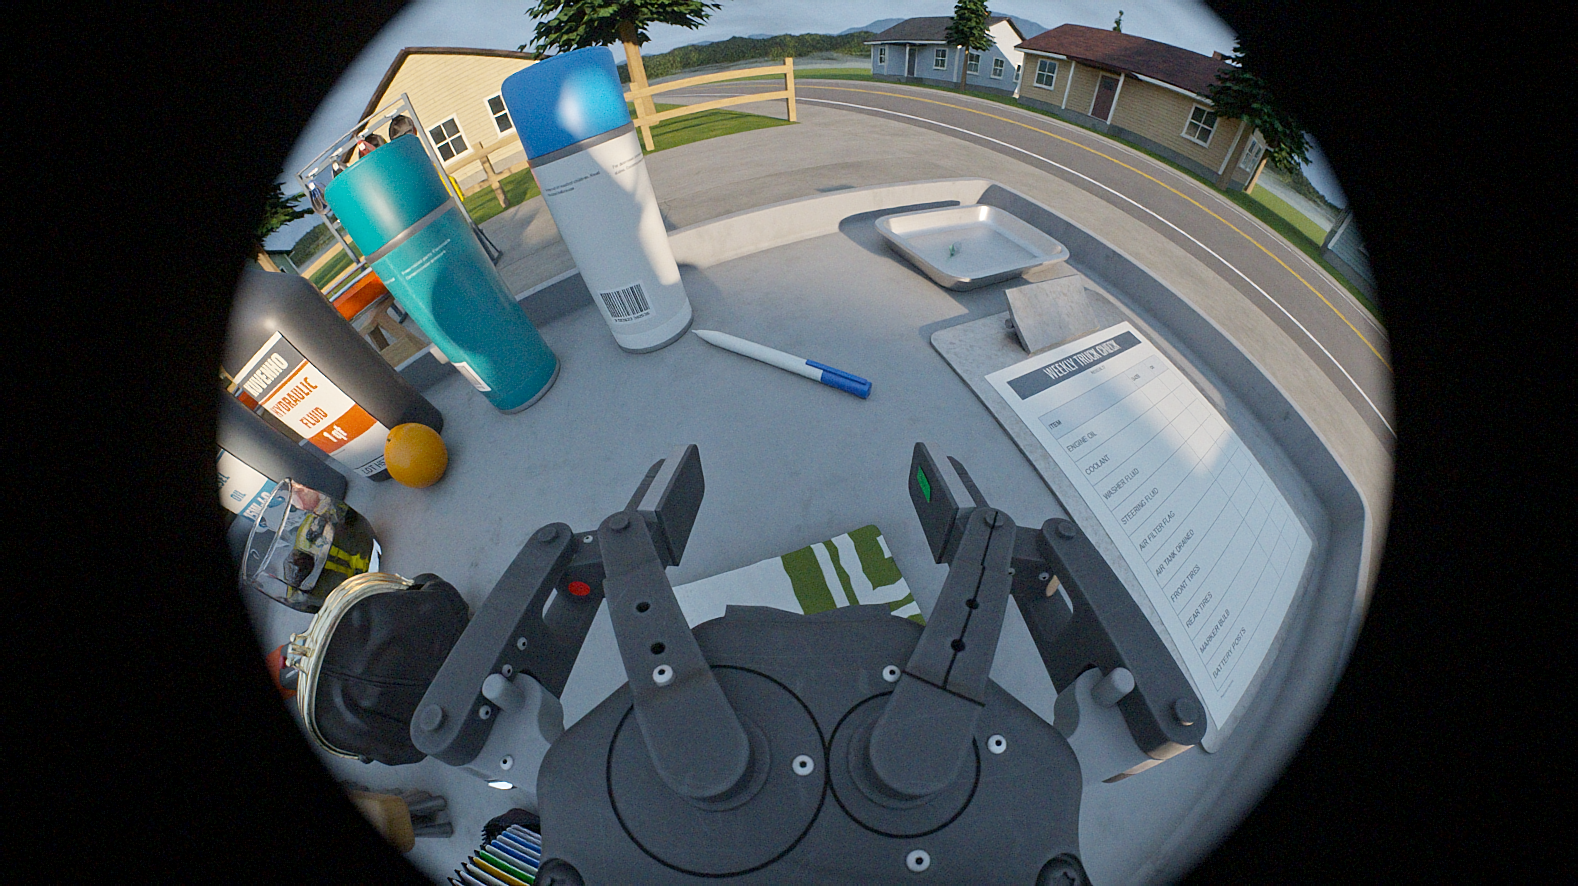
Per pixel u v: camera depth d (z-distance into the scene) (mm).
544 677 54
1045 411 197
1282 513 132
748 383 225
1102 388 206
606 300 207
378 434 162
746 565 160
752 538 168
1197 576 127
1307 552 111
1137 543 144
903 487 179
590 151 132
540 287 258
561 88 102
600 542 72
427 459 172
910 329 249
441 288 137
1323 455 122
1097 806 79
